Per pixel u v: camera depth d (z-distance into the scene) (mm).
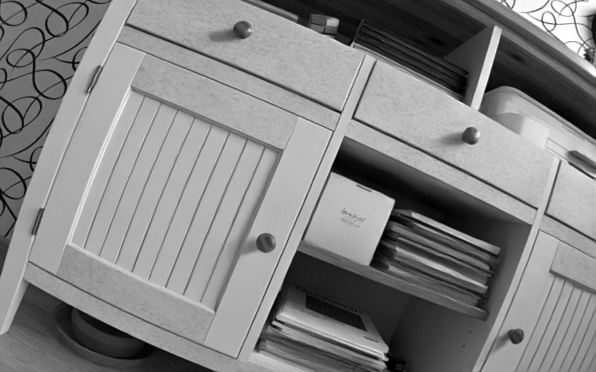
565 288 715
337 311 879
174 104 640
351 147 741
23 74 1031
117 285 623
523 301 694
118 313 623
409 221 738
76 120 620
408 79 676
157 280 638
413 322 1001
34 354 606
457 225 1001
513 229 757
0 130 1021
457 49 873
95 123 624
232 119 648
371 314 1076
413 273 714
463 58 814
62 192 616
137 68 633
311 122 661
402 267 712
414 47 724
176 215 644
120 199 637
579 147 811
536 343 706
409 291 697
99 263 620
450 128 681
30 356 593
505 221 788
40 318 735
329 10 973
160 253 639
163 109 645
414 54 720
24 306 742
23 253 604
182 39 639
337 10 957
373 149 677
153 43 639
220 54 645
